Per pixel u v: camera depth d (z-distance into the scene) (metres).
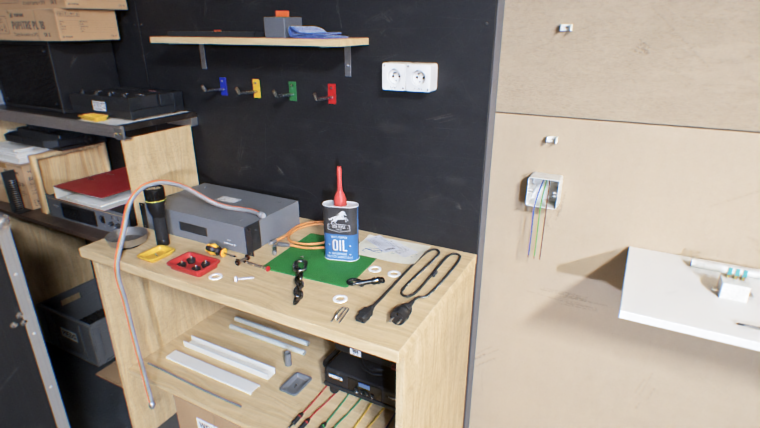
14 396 1.304
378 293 1.244
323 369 1.709
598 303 1.407
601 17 1.175
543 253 1.436
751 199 1.151
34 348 1.332
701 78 1.121
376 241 1.538
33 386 1.347
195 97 1.791
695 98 1.139
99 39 1.726
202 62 1.714
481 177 1.368
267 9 1.521
